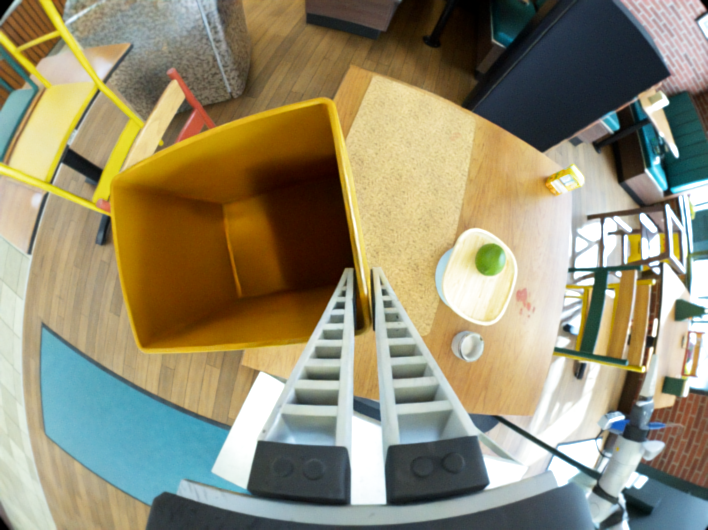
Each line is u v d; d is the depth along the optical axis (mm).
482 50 1367
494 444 903
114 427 979
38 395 854
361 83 570
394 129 566
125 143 647
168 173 124
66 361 951
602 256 1417
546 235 619
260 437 51
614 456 292
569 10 472
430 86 1467
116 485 911
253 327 133
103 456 926
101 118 1101
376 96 568
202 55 849
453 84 1502
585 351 725
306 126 116
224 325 145
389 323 88
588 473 559
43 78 327
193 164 125
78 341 994
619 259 1670
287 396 62
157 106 419
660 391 735
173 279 153
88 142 1077
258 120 99
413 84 1447
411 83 1445
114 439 967
